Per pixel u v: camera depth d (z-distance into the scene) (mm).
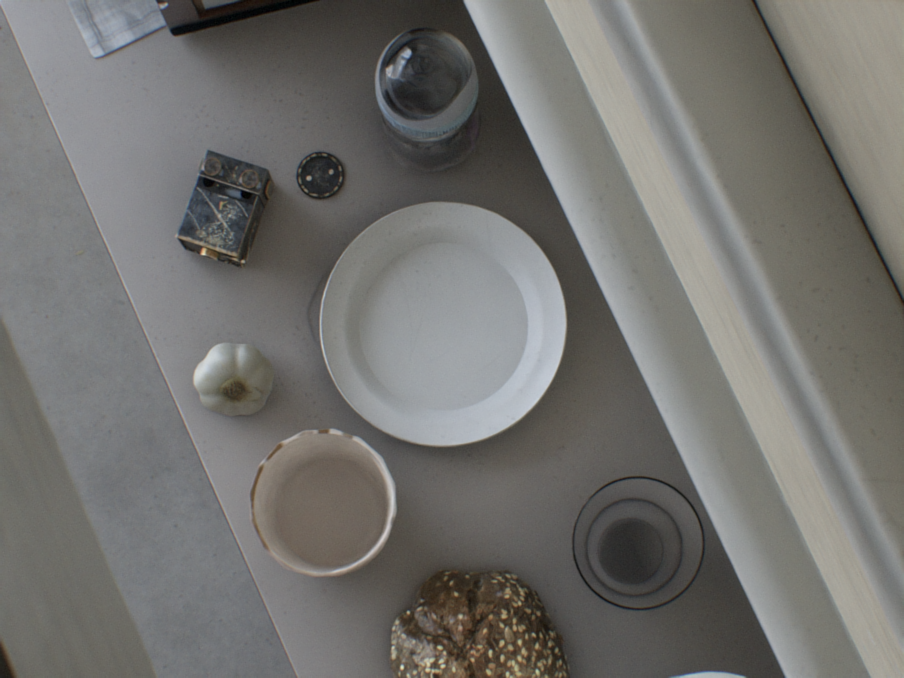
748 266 762
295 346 1482
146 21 1517
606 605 1455
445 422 1460
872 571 787
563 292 1487
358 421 1474
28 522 154
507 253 1479
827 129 753
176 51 1515
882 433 745
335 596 1456
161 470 2422
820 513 1085
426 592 1442
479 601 1423
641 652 1450
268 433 1473
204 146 1504
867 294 752
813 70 737
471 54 1514
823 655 755
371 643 1451
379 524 1455
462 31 1516
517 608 1423
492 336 1478
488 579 1438
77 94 1510
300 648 1451
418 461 1470
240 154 1503
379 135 1505
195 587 2402
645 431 1473
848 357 749
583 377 1478
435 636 1424
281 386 1478
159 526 2413
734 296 812
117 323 2448
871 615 1072
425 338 1478
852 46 680
